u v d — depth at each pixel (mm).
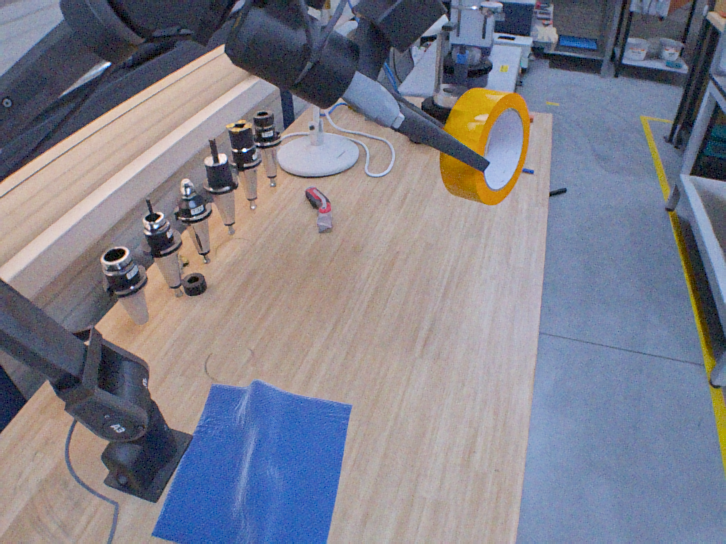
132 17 294
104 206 834
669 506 1414
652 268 2271
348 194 1103
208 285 883
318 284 880
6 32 619
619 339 1944
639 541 1341
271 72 352
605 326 2000
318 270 909
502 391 700
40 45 300
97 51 307
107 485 592
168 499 582
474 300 842
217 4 314
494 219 1021
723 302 1765
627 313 2052
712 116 2618
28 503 570
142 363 572
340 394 703
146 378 569
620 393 1747
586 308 2082
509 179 511
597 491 1471
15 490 582
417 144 1282
